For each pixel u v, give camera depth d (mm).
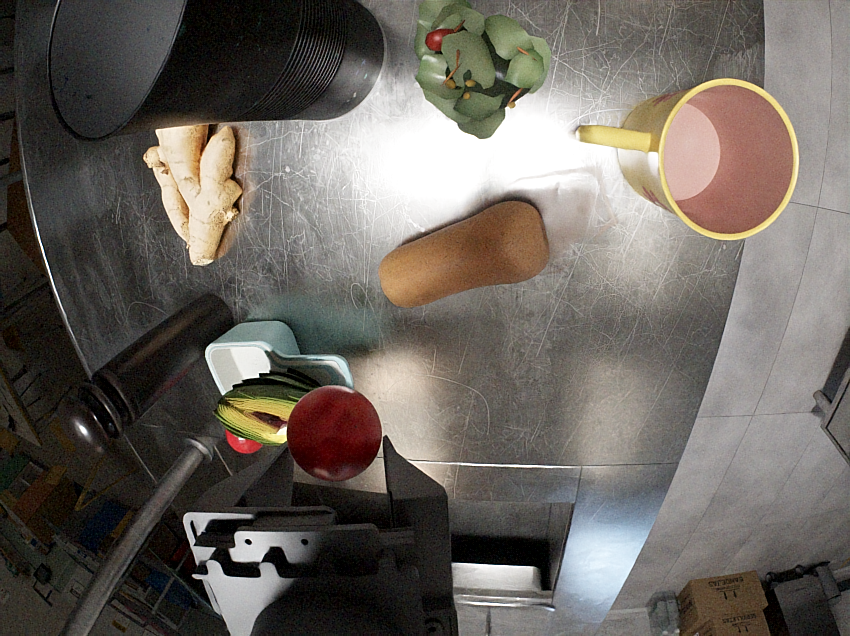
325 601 103
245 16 95
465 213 290
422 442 419
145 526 348
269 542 106
